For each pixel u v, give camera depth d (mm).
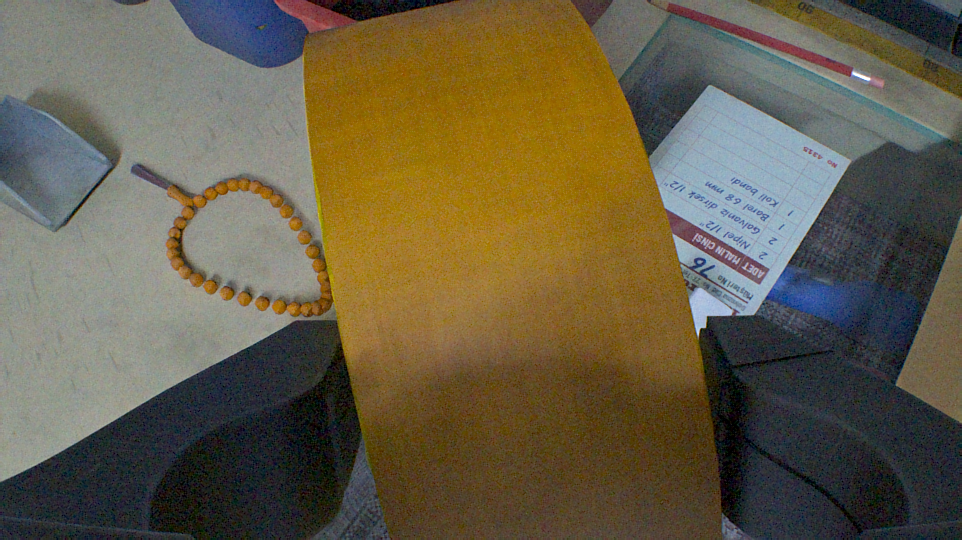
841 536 99
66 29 646
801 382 106
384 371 106
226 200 538
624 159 112
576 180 111
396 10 504
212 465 101
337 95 121
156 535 65
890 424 95
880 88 549
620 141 113
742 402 108
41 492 86
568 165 112
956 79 553
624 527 110
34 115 553
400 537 107
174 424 101
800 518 105
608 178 111
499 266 108
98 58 622
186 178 551
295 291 500
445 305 107
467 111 116
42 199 540
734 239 498
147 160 562
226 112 578
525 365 106
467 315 106
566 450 107
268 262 512
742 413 109
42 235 537
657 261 108
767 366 111
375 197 111
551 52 122
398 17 142
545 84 118
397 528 106
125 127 580
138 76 606
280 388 110
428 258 108
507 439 106
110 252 525
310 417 111
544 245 108
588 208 109
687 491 109
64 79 614
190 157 560
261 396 108
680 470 109
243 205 535
